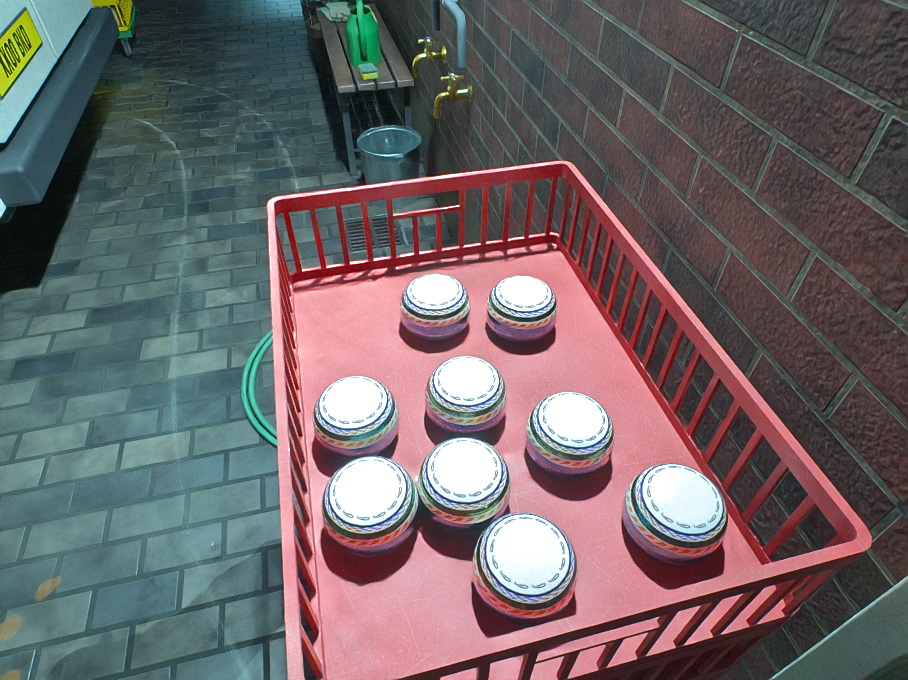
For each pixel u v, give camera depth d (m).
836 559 0.529
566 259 1.130
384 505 0.672
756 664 0.846
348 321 1.008
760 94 0.650
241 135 3.104
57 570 1.435
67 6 2.529
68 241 2.422
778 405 0.708
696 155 0.779
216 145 3.024
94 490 1.593
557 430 0.747
